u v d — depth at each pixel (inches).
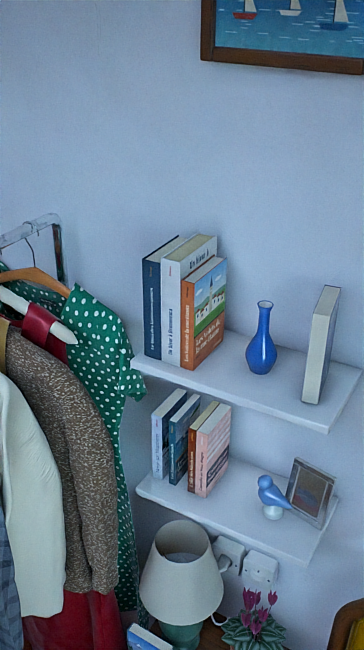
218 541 64.12
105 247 55.10
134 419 63.42
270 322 49.95
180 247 45.72
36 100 51.71
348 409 49.93
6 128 54.68
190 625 60.59
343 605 60.29
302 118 41.47
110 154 50.43
